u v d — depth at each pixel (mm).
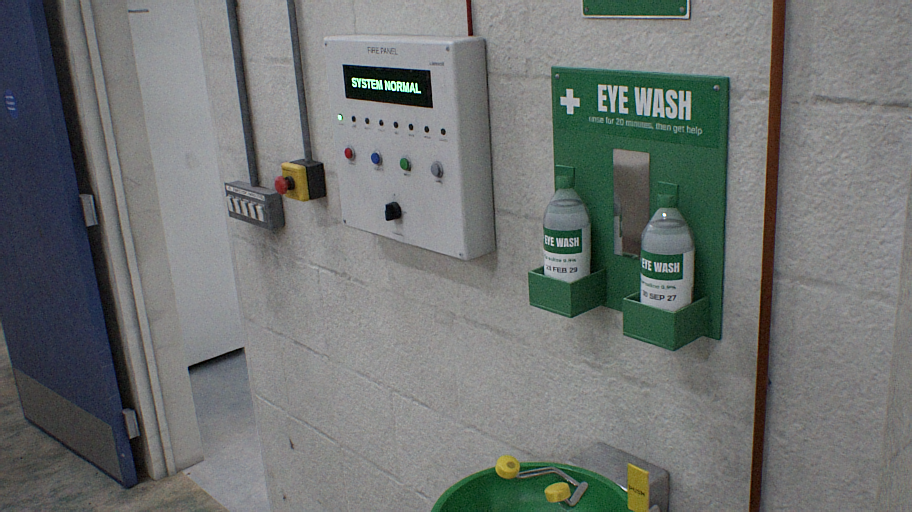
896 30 955
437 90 1433
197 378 4138
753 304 1180
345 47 1589
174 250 4007
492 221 1513
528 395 1573
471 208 1474
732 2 1090
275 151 2014
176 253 4016
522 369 1567
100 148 2931
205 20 2103
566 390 1496
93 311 3044
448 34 1487
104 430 3240
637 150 1249
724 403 1257
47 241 3116
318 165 1866
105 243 3038
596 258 1359
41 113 2862
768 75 1080
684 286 1189
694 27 1139
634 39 1213
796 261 1116
